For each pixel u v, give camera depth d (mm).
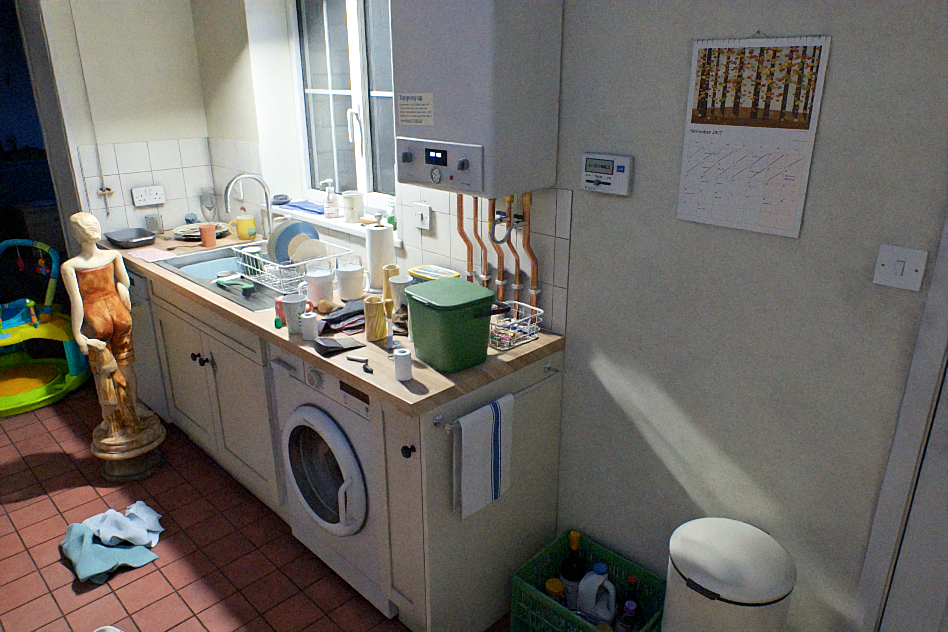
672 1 1568
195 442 3171
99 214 3167
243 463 2626
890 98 1309
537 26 1712
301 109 3149
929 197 1303
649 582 1989
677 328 1769
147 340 3070
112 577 2345
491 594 2093
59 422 3379
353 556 2210
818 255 1474
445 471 1789
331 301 2309
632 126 1720
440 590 1898
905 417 1416
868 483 1516
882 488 1484
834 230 1439
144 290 2927
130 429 2878
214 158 3446
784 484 1661
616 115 1745
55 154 3166
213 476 2927
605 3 1690
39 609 2207
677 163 1657
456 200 2240
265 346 2276
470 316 1769
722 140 1556
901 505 1467
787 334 1565
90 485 2866
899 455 1442
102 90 3061
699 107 1576
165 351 2977
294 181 3267
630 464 1994
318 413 2095
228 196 2792
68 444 3180
